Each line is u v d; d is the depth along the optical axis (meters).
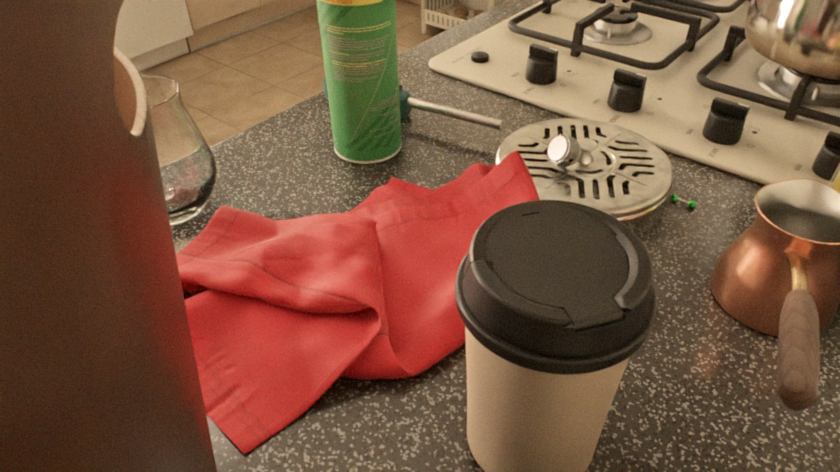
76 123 0.131
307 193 0.561
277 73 2.818
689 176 0.578
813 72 0.622
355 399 0.392
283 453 0.364
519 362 0.262
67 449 0.154
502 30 0.828
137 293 0.171
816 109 0.661
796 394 0.263
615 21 0.791
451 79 0.733
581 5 0.898
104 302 0.154
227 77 2.791
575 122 0.587
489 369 0.288
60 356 0.142
